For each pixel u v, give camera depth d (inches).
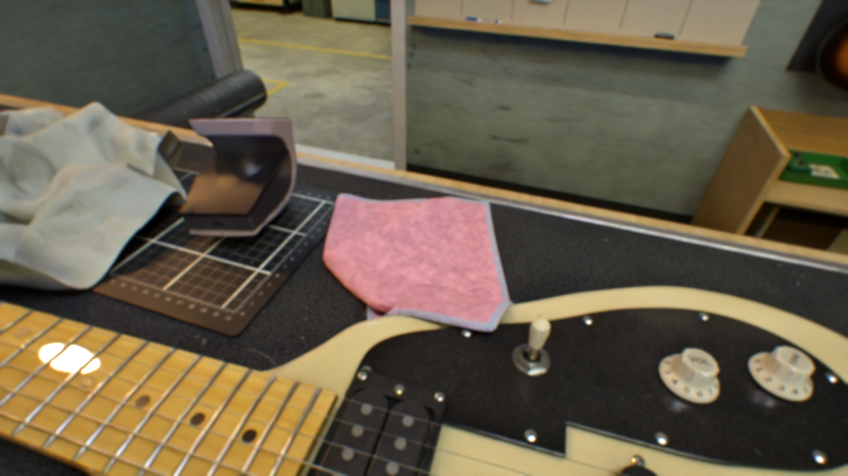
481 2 65.94
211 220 12.64
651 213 77.33
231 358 10.36
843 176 57.76
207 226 12.82
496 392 7.73
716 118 65.22
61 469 8.31
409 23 68.19
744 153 60.80
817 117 60.52
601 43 61.05
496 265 13.03
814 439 7.15
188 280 12.26
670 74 63.84
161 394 7.28
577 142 74.37
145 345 8.07
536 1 63.44
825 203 52.71
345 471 6.37
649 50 62.95
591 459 6.92
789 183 56.37
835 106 59.56
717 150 67.77
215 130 13.03
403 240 12.93
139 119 66.32
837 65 53.46
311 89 132.34
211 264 12.81
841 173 58.40
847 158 58.81
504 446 7.06
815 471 6.78
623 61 64.88
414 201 15.65
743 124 63.39
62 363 7.72
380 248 12.53
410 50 74.62
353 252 12.41
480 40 69.87
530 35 63.45
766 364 7.95
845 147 61.49
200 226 12.84
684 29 59.54
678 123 67.36
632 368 8.18
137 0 75.86
